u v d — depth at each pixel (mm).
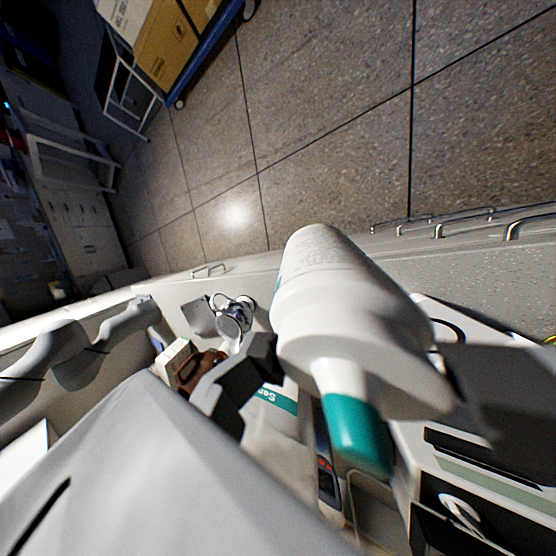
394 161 666
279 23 748
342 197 798
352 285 51
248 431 208
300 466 189
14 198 1919
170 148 1372
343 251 75
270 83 834
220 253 1386
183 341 588
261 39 804
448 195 612
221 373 60
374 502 325
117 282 1905
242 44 856
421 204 657
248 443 200
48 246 2134
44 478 51
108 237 2286
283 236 1025
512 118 501
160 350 790
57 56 2044
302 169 861
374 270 58
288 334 53
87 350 469
